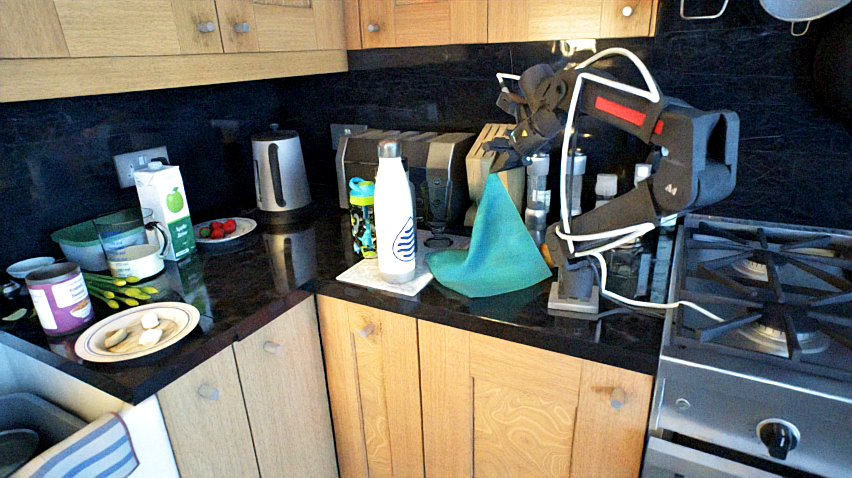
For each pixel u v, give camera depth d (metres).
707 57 1.079
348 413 1.146
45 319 0.830
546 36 1.226
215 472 0.884
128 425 0.698
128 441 0.695
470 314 0.857
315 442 1.141
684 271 0.939
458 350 0.922
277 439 1.021
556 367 0.831
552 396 0.854
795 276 0.957
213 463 0.877
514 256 0.975
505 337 0.836
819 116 1.020
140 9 0.948
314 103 1.649
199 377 0.824
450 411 0.985
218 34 1.106
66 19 0.843
